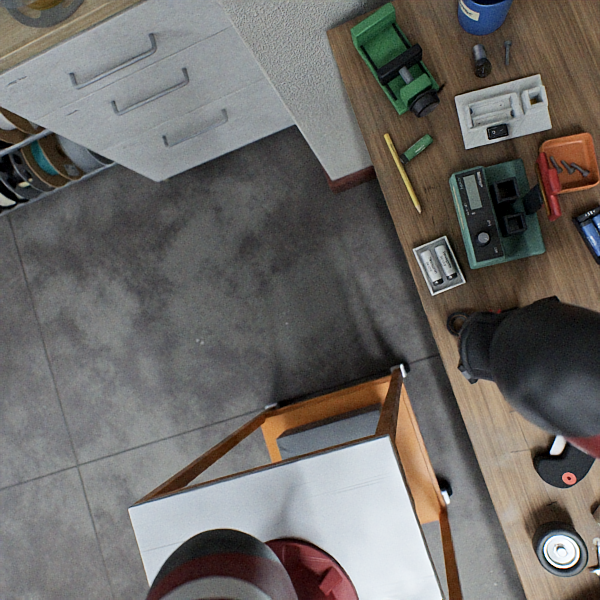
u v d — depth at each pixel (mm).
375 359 1581
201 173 1726
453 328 663
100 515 1774
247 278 1680
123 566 1749
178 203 1742
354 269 1603
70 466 1805
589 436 315
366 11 737
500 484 651
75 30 901
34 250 1862
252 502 745
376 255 1590
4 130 1246
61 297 1832
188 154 1551
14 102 1041
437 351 1541
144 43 994
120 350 1775
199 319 1713
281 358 1647
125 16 907
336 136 1177
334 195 1624
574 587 629
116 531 1759
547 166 517
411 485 1334
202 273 1716
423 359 1550
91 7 872
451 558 1076
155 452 1735
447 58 680
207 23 996
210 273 1709
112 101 1148
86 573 1779
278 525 736
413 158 687
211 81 1201
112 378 1778
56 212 1847
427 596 688
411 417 1356
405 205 687
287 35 732
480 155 668
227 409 1683
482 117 661
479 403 659
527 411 334
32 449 1841
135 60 979
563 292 641
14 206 1653
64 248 1835
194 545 393
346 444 741
